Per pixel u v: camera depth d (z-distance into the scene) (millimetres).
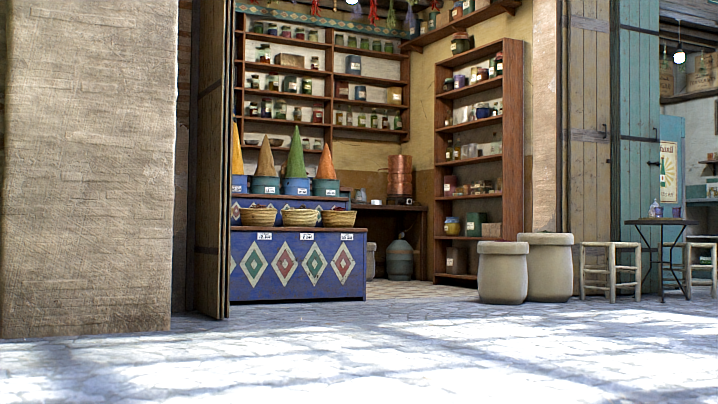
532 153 5370
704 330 3333
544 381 2119
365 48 6809
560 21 5180
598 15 5285
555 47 5189
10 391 1901
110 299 2997
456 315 3824
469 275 5866
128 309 3029
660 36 7234
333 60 6600
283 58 6375
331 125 6568
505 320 3632
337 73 6610
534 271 4605
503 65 5393
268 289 4254
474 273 5944
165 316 3101
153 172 3088
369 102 6758
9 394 1866
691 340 3015
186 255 3872
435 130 6198
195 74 3928
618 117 5274
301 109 6608
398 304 4386
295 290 4334
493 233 5466
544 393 1960
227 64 3482
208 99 3695
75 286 2931
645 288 5318
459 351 2647
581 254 4831
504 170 5354
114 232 3009
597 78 5259
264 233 4249
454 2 6325
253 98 6393
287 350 2632
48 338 2836
